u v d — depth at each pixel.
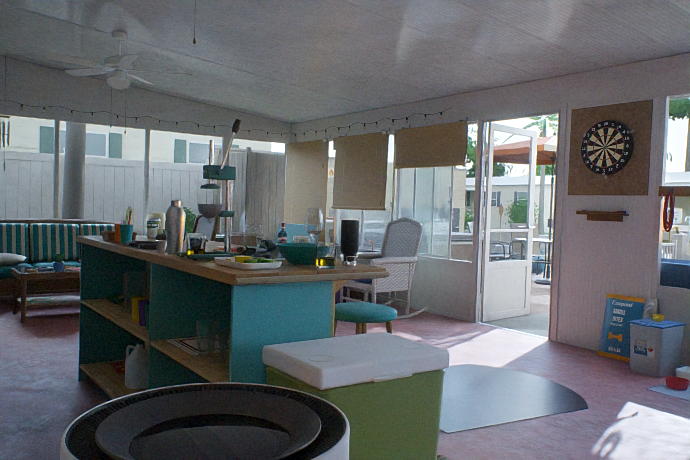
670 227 4.718
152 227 3.866
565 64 5.243
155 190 10.034
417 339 5.458
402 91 6.733
